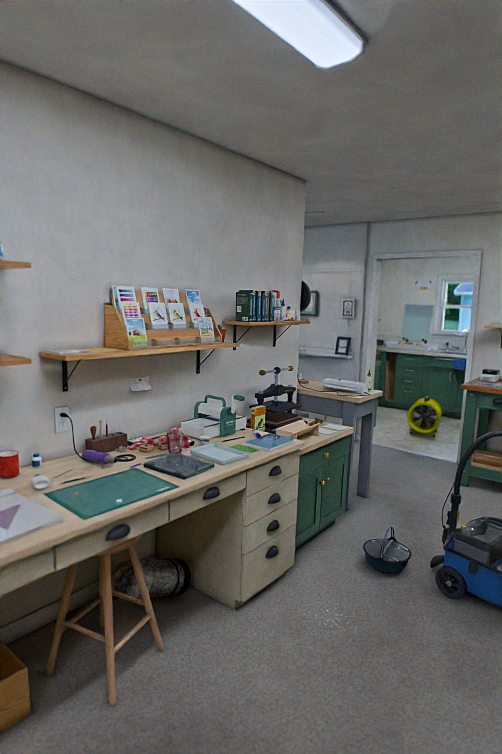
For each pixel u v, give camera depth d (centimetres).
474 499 382.2
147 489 183.2
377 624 227.5
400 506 365.7
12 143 184.8
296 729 168.6
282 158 293.7
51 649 189.0
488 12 139.4
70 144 203.6
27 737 161.2
